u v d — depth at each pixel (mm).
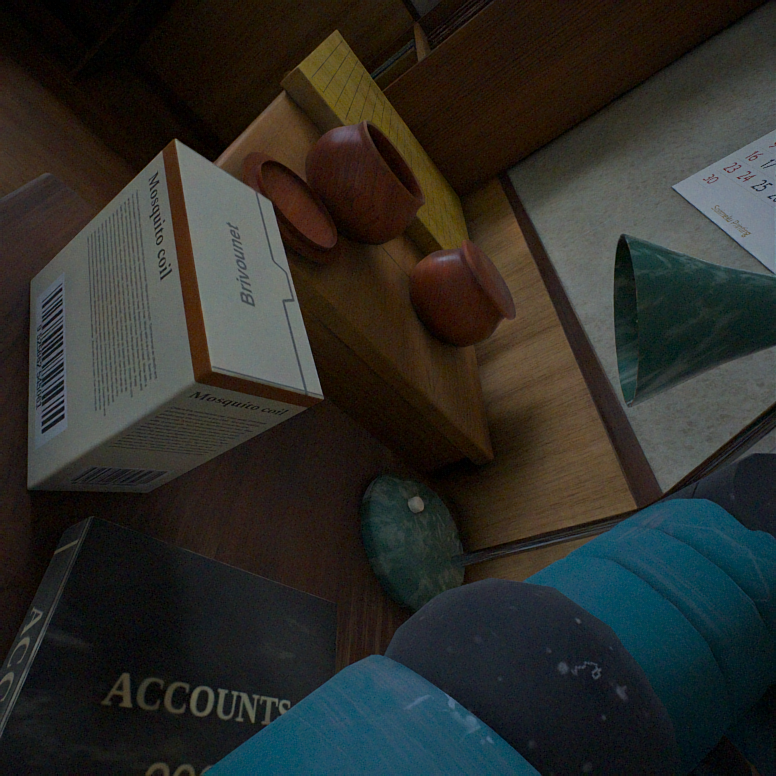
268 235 251
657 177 782
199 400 190
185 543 280
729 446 348
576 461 533
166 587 236
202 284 191
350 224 496
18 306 267
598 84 1028
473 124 1088
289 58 1767
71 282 249
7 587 205
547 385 631
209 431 220
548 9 945
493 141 1111
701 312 287
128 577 224
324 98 623
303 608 297
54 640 191
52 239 306
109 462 222
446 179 1173
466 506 584
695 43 976
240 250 224
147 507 272
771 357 478
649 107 945
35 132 1288
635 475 480
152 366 193
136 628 217
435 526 457
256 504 337
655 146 844
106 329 219
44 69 1430
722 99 814
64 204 327
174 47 1753
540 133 1096
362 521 419
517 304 784
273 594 284
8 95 1275
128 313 212
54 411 229
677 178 749
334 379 503
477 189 1187
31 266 285
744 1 930
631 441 506
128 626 214
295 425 413
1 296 263
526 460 574
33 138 1274
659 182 770
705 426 473
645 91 998
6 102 1258
